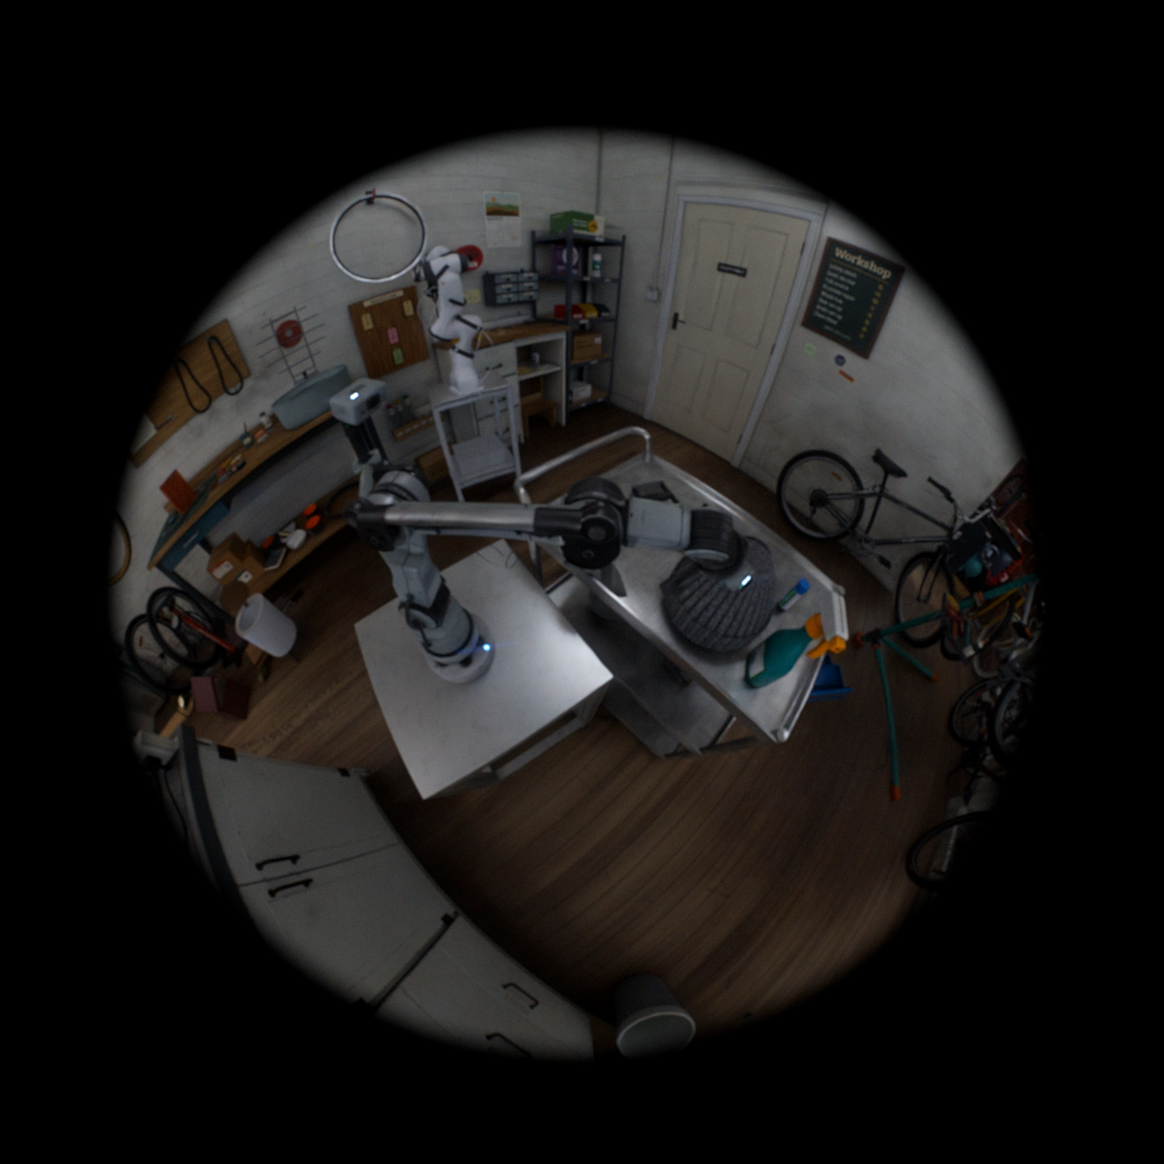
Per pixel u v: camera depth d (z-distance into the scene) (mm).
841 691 968
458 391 1233
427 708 532
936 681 1163
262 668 1093
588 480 235
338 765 961
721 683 469
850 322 822
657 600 553
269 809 365
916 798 781
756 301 1162
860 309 717
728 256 1020
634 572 586
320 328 884
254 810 319
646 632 514
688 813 956
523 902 749
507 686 567
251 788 354
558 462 640
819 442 1521
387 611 643
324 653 1243
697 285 1334
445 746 496
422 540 312
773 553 633
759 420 1785
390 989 203
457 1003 255
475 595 675
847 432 1310
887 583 1571
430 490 1910
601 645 845
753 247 868
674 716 738
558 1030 282
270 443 863
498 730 520
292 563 1287
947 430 716
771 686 463
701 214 855
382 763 1003
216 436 764
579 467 2053
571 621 882
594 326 2174
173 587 829
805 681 463
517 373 1728
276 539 1330
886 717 1089
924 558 1143
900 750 966
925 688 1148
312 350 944
